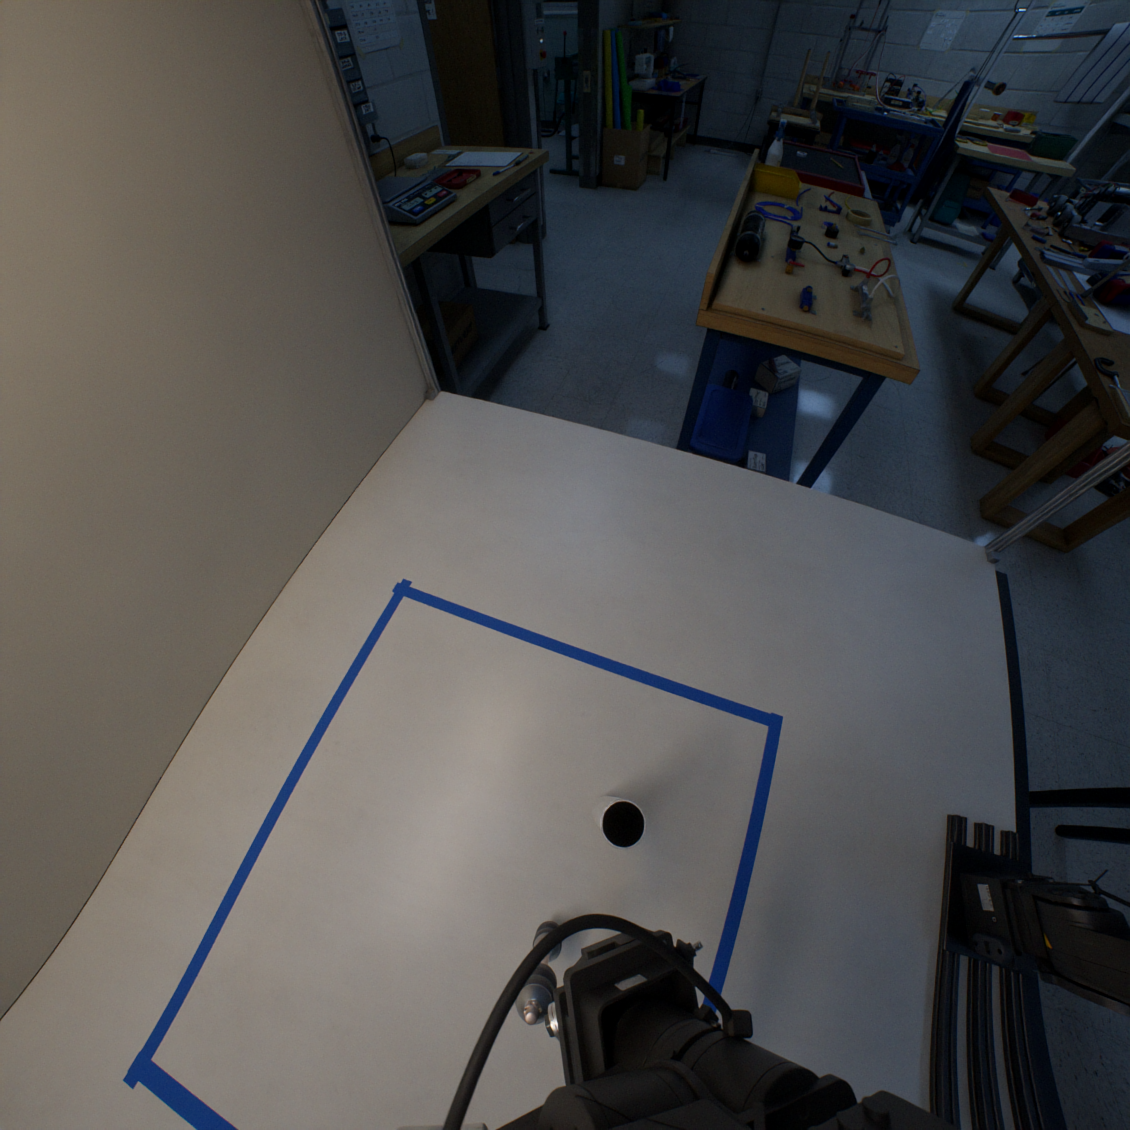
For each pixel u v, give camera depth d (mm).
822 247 1129
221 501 569
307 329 610
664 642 678
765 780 575
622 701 634
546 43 4107
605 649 673
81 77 288
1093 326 1317
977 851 490
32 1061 407
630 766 589
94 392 375
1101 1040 893
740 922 491
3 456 319
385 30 1266
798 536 772
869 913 486
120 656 479
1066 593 1561
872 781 567
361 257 652
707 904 503
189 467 507
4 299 289
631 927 157
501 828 552
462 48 1991
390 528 791
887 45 3216
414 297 2042
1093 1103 845
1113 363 1195
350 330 691
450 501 819
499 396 2139
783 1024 432
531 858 534
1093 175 3347
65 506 380
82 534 404
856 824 541
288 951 473
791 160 1627
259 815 553
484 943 486
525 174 1572
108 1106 390
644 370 2231
